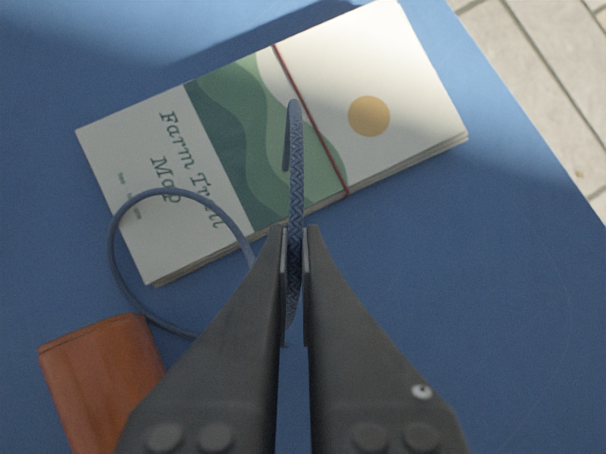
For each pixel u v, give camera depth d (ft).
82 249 0.905
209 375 0.224
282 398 0.892
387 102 0.924
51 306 0.887
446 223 0.963
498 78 1.016
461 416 0.911
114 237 0.862
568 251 0.972
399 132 0.917
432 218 0.962
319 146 0.901
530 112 4.018
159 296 0.903
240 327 0.265
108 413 0.574
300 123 0.451
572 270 0.967
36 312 0.883
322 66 0.925
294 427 0.886
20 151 0.923
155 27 0.979
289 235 0.416
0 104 0.934
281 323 0.364
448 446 0.186
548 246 0.971
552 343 0.943
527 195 0.983
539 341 0.942
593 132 4.040
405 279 0.941
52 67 0.952
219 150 0.887
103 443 0.565
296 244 0.415
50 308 0.886
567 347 0.944
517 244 0.967
